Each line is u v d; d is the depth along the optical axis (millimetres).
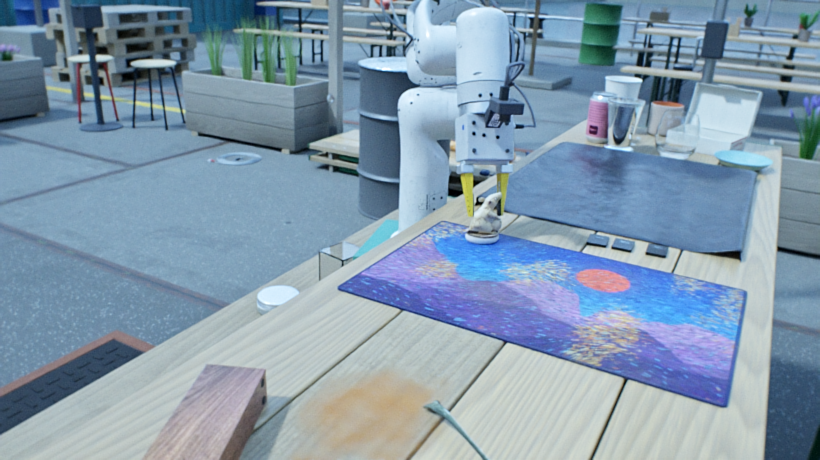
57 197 3317
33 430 958
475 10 887
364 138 3111
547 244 926
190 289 2421
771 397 1911
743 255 922
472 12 888
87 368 1915
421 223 993
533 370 629
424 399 578
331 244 2878
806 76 5770
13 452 912
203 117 4555
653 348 670
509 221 1016
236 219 3121
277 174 3838
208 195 3436
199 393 520
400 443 523
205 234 2929
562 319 721
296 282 1459
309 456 504
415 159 1221
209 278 2514
